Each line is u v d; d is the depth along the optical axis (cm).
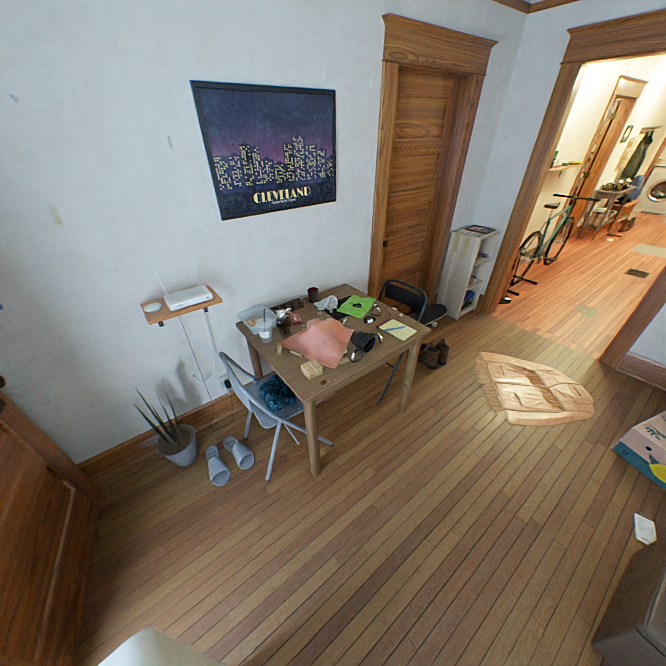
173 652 64.3
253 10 117.8
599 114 360.6
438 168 239.4
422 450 185.0
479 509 155.9
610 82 338.5
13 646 92.3
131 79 106.1
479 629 118.6
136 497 163.9
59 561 120.2
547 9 201.0
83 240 118.8
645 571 115.1
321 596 127.8
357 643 115.9
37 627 102.5
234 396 206.8
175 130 120.4
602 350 264.1
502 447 185.8
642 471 170.4
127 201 121.6
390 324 170.6
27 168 100.9
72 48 94.9
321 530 148.9
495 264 291.6
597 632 113.7
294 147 151.5
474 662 111.3
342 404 217.0
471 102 214.0
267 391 162.7
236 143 134.5
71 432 151.4
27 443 122.6
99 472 170.1
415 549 141.6
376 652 113.9
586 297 345.9
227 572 135.3
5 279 110.3
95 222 118.5
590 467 174.0
